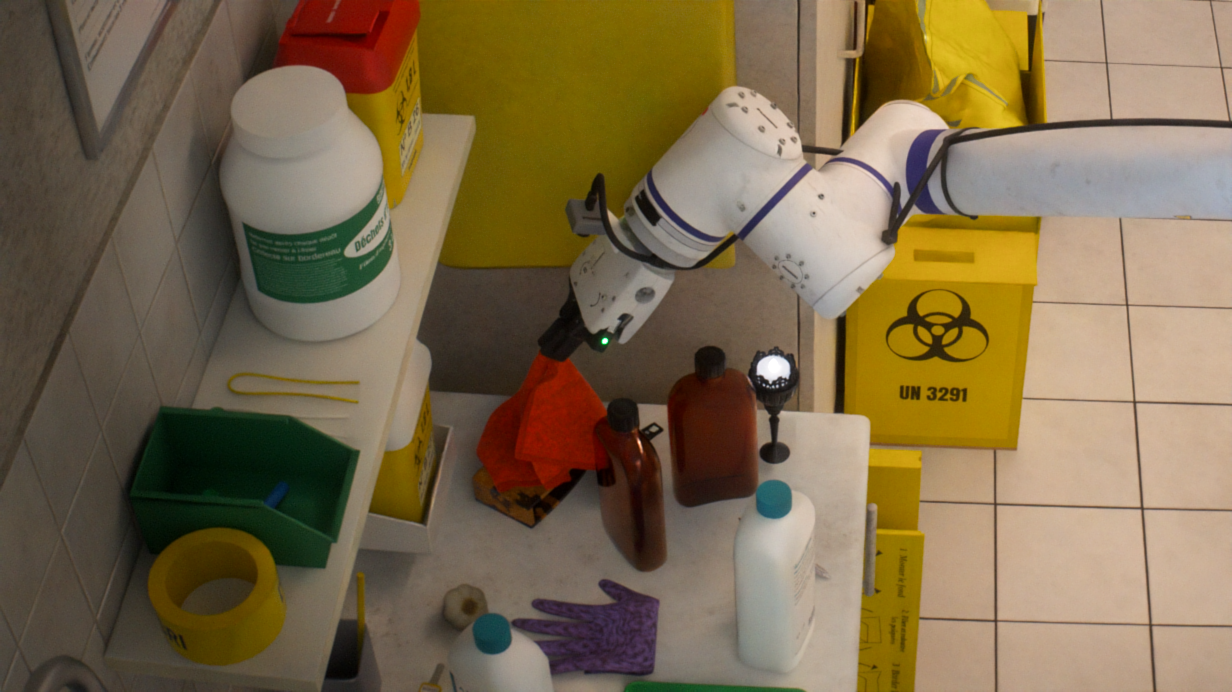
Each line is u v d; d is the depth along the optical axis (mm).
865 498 2211
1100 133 1913
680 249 1999
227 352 1772
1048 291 3764
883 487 2506
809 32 2135
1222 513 3338
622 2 2013
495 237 2160
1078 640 3125
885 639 2555
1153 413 3521
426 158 1995
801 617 1977
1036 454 3441
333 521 1575
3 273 1338
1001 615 3163
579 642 2021
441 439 2158
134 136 1592
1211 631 3140
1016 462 3425
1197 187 1826
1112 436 3476
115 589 1530
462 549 2123
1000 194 1962
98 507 1498
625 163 2122
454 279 2372
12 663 1324
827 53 2437
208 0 1763
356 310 1777
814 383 2455
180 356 1691
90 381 1484
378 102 1840
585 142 2104
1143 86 4263
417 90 1956
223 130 1796
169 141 1655
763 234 1967
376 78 1818
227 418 1612
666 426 2277
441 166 1986
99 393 1502
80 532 1459
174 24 1677
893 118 2087
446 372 2470
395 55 1845
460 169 1993
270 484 1647
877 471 2491
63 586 1422
